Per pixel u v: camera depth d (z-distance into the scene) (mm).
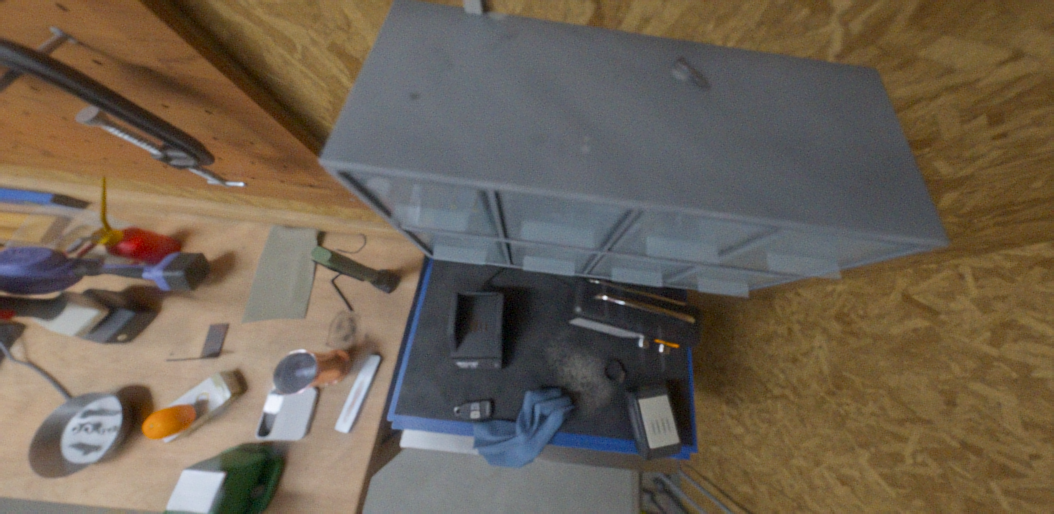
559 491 1289
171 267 569
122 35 224
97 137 378
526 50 190
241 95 273
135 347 590
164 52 235
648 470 567
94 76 271
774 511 783
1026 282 426
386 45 183
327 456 550
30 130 380
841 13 180
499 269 651
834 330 686
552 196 157
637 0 186
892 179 173
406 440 556
